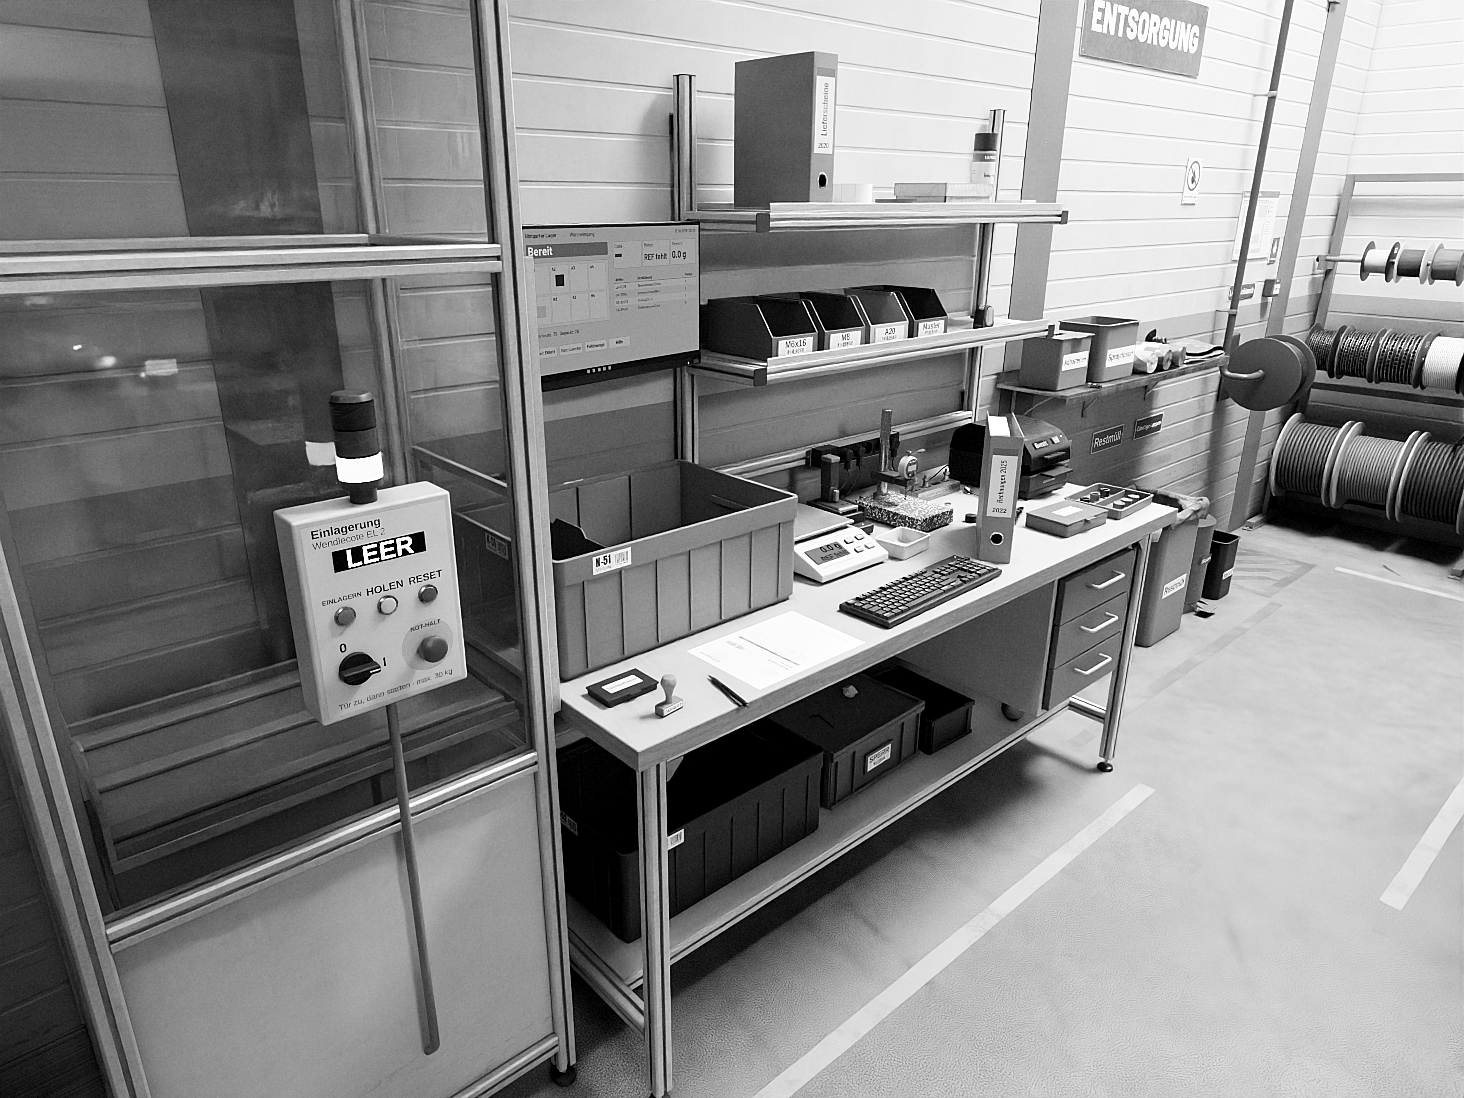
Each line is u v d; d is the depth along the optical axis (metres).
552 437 2.165
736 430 2.546
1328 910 2.465
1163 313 4.047
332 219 1.732
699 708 1.677
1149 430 4.235
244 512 1.757
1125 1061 2.030
